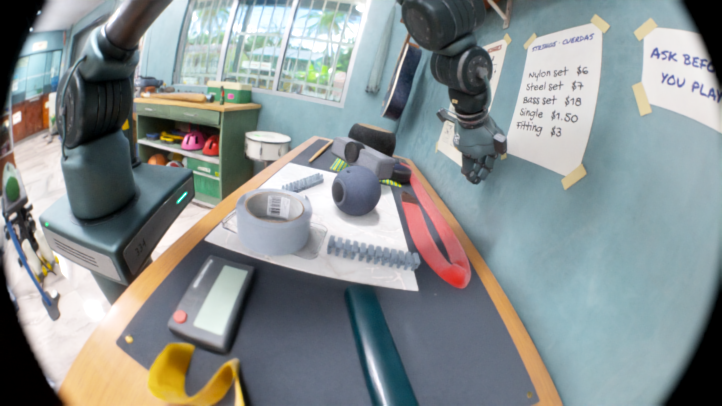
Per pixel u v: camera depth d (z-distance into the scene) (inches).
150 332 4.24
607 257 5.59
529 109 13.24
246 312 7.14
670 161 2.48
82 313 11.42
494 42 18.59
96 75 4.15
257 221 9.43
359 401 5.05
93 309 14.30
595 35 5.89
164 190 12.13
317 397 4.89
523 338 8.28
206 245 9.54
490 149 12.93
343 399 5.02
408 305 9.82
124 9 3.47
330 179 22.66
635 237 4.21
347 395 5.19
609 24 4.48
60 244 3.82
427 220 19.52
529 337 8.31
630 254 4.29
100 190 6.45
